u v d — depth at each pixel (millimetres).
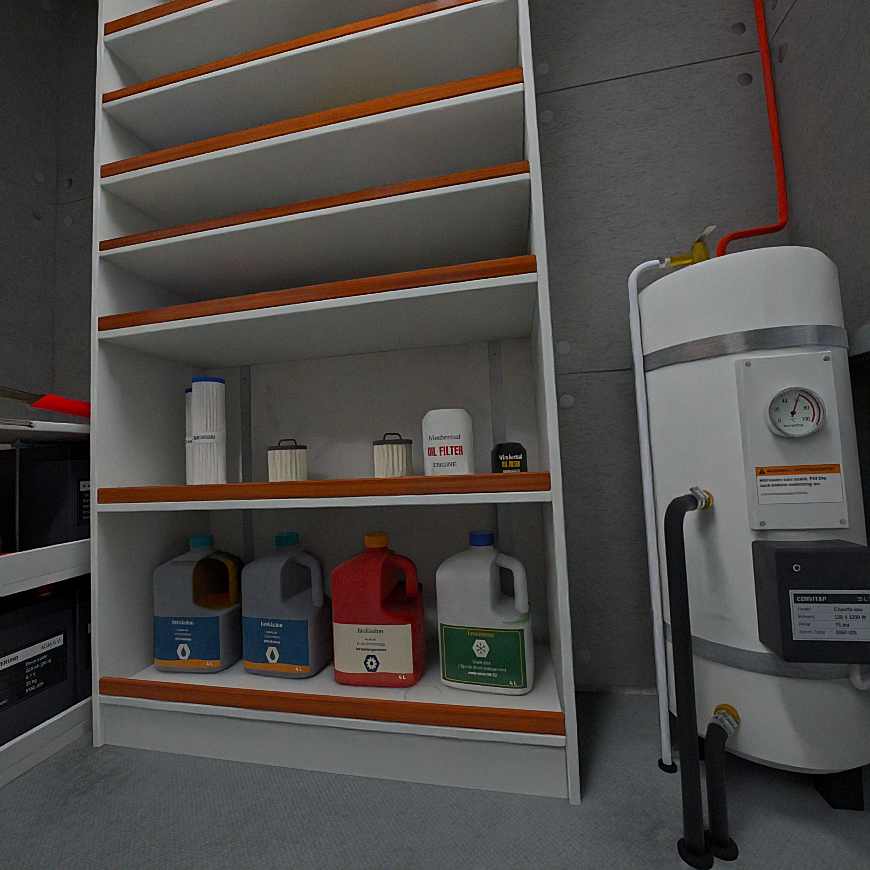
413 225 756
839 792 545
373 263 894
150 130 886
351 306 696
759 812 551
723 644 570
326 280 966
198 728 721
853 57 639
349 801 609
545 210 927
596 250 900
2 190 1084
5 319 1079
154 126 876
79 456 859
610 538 866
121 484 830
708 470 586
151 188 832
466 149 771
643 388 673
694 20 882
